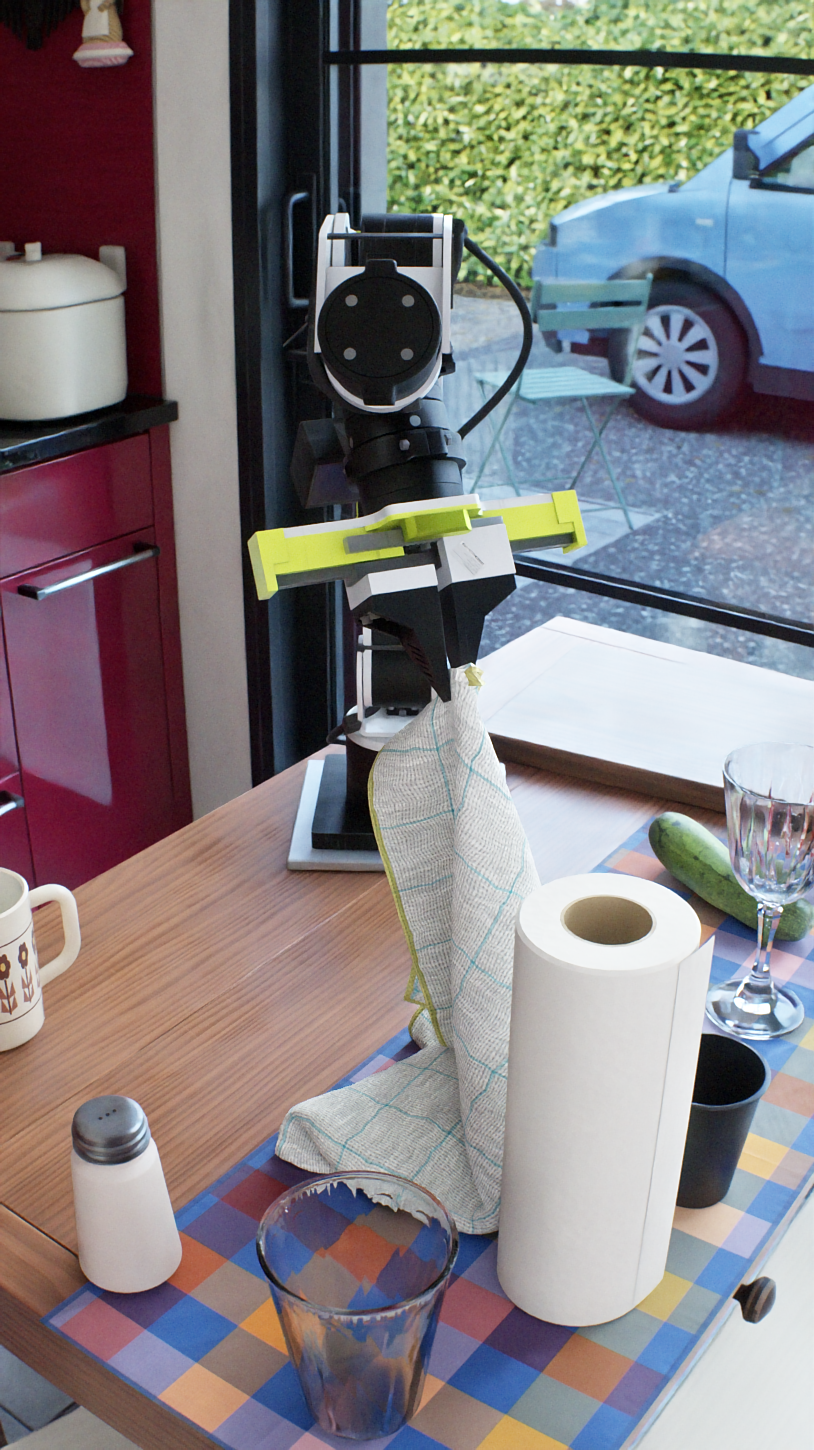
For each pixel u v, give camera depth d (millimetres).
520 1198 677
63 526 1928
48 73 1949
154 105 1852
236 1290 718
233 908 1069
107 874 1110
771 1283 792
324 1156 795
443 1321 701
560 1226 666
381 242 750
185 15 1774
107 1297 709
